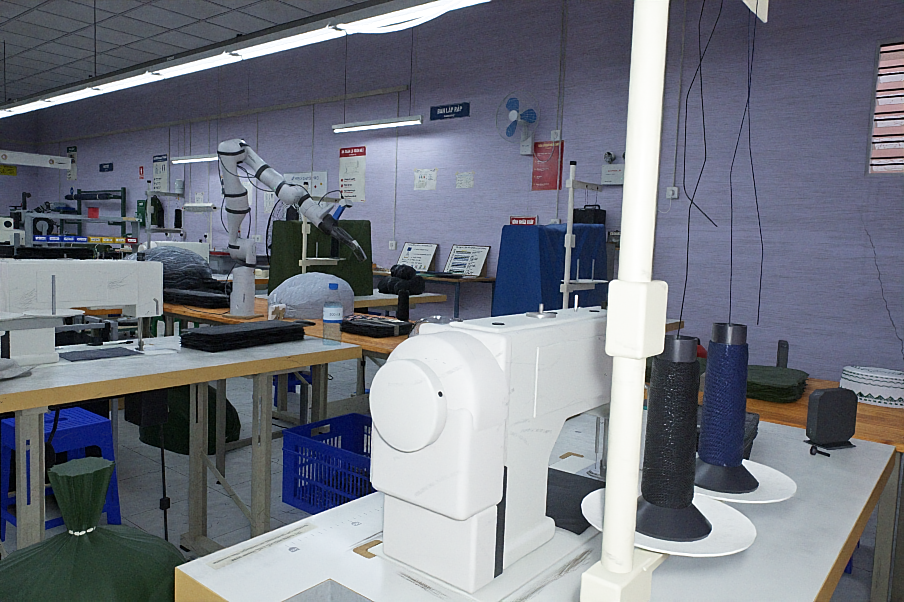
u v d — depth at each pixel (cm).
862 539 267.8
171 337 229.8
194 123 931.1
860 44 429.9
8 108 796.5
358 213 729.9
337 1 637.3
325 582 71.9
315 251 386.0
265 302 356.6
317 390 338.9
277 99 811.9
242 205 278.4
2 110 808.0
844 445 129.9
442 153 652.0
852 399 131.1
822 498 102.2
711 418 60.3
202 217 927.3
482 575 71.0
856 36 431.1
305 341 232.4
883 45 423.9
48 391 152.2
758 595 72.6
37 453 160.6
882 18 421.9
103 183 1114.4
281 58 804.1
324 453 264.8
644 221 42.4
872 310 431.2
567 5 558.8
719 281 491.0
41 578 90.7
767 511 96.2
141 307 197.3
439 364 68.8
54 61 915.3
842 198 439.5
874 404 167.3
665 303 44.7
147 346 209.7
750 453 123.5
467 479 67.6
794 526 91.3
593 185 271.0
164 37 779.8
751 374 179.1
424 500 70.4
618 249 507.1
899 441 135.4
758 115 469.9
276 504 279.9
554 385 82.3
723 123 485.0
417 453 70.8
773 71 462.8
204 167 919.4
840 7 436.1
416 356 70.6
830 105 441.8
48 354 177.5
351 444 311.9
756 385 168.2
